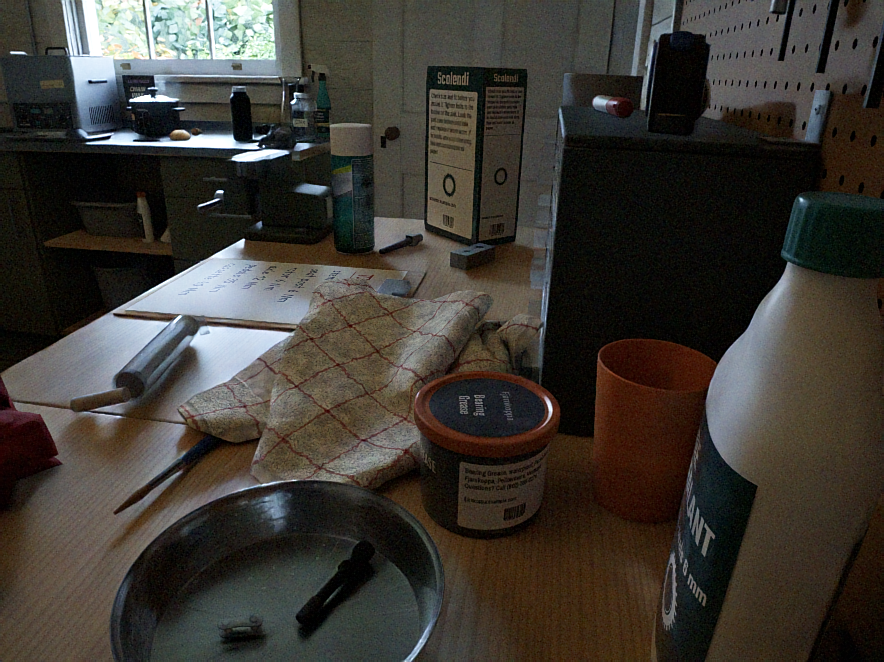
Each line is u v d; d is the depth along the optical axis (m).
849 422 0.188
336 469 0.411
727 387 0.223
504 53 2.229
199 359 0.583
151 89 2.382
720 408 0.222
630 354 0.405
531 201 2.410
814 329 0.198
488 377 0.411
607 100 0.604
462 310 0.520
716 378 0.241
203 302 0.710
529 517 0.375
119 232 2.524
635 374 0.411
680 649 0.244
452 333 0.502
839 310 0.196
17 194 2.348
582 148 0.395
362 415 0.465
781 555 0.201
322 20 2.444
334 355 0.516
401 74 2.323
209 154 2.122
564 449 0.459
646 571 0.346
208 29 2.582
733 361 0.232
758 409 0.202
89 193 2.638
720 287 0.414
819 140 0.380
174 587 0.306
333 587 0.305
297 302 0.718
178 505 0.388
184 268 2.350
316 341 0.528
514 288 0.798
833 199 0.198
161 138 2.354
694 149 0.383
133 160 2.802
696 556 0.231
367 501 0.341
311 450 0.430
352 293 0.590
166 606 0.298
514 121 0.929
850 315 0.196
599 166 0.397
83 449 0.440
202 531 0.323
